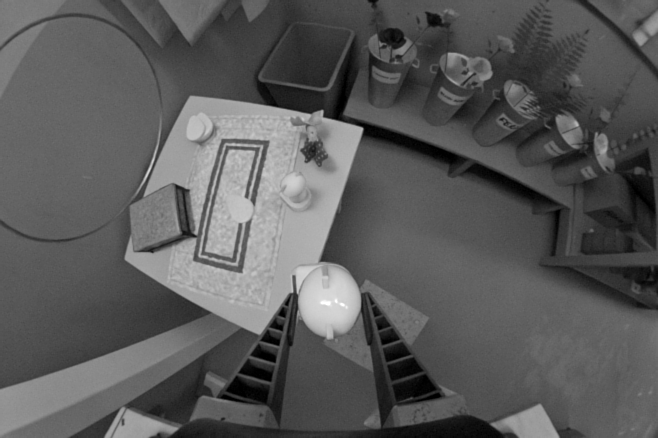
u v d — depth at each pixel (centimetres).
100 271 42.4
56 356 29.2
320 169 44.3
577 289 93.3
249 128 46.9
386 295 108.2
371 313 11.0
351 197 117.9
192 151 48.3
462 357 99.5
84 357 37.8
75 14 11.3
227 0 34.2
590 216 78.3
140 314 59.4
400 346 9.1
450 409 5.3
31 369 21.8
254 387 7.6
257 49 73.2
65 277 32.6
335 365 106.9
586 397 75.9
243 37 62.9
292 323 10.9
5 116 14.0
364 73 97.1
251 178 45.2
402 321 105.5
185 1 26.0
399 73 68.7
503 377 93.6
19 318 21.0
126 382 23.8
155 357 32.2
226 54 59.9
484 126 76.7
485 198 109.9
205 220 45.1
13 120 15.6
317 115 38.6
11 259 19.8
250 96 83.3
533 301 97.9
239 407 5.9
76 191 32.3
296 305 12.4
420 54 77.6
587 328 87.1
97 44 24.3
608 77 33.4
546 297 96.8
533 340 94.1
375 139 120.9
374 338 9.7
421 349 103.2
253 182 45.0
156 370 31.3
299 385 107.0
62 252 31.3
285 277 42.2
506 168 83.9
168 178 48.1
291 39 84.4
